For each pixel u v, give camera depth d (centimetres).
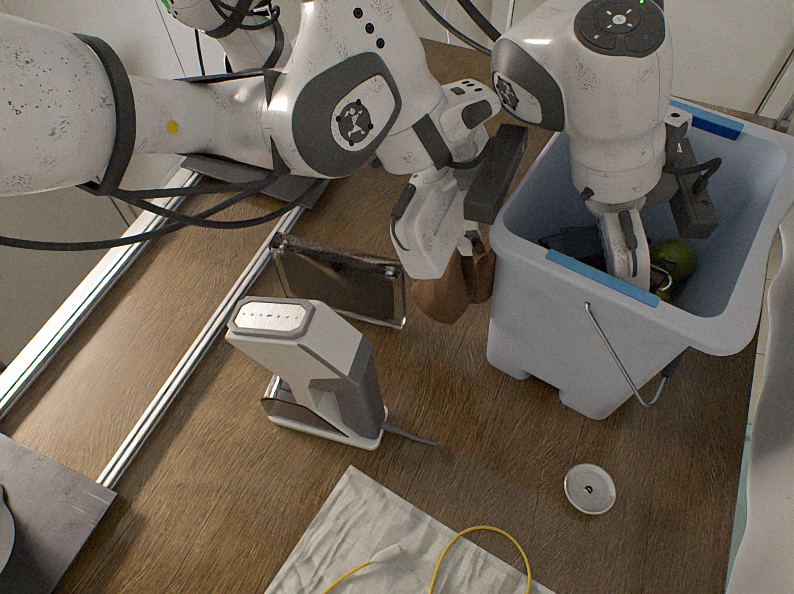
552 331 73.2
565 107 53.1
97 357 95.1
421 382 90.5
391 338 94.9
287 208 56.8
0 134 32.3
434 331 95.3
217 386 91.5
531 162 115.1
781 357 85.1
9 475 82.4
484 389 89.5
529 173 67.4
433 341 94.4
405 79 52.0
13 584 74.7
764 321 186.8
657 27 45.8
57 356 95.5
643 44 45.5
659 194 61.7
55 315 100.2
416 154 56.4
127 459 83.9
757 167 71.6
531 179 68.5
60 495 80.6
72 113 34.6
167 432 87.7
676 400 87.4
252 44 94.1
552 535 77.9
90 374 93.5
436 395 89.3
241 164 53.7
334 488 82.2
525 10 188.0
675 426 85.3
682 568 75.1
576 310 66.7
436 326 95.8
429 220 58.9
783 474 71.5
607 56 45.9
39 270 164.9
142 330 97.5
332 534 78.9
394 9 49.7
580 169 57.3
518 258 61.3
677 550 76.3
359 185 113.5
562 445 84.4
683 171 59.6
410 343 94.3
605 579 74.8
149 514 81.3
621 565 75.6
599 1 47.7
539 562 76.2
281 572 76.6
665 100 49.7
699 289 73.3
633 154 53.3
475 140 66.5
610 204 62.9
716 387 88.3
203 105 52.1
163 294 101.3
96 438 87.6
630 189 56.7
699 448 83.4
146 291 101.8
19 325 164.5
